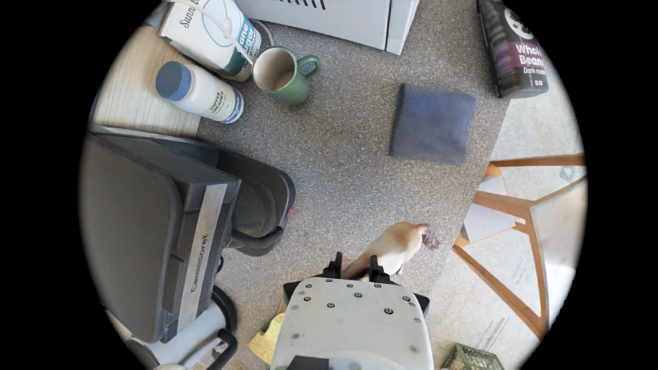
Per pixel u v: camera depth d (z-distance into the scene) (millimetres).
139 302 185
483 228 1025
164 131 416
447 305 1334
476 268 866
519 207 436
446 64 399
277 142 468
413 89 391
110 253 186
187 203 184
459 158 408
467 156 410
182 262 177
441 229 431
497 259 1259
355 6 304
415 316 143
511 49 317
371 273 232
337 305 148
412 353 110
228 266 517
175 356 357
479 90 394
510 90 336
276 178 428
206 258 240
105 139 197
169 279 180
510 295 635
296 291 170
